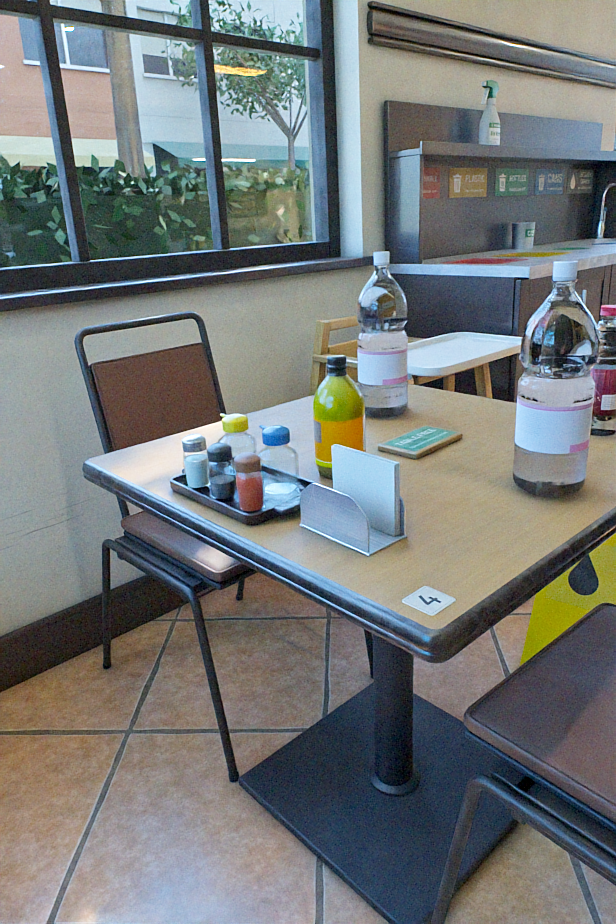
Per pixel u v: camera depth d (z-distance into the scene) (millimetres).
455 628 625
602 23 2918
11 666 1684
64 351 1616
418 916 1070
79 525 1747
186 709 1588
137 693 1651
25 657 1705
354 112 2099
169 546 1374
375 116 2134
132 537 1495
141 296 1722
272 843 1236
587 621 1053
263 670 1711
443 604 658
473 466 1007
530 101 2685
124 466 1084
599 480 933
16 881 1190
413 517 850
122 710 1596
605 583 1431
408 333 2307
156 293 1749
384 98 2143
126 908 1132
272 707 1580
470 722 867
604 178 3095
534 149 2487
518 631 1814
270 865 1194
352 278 2226
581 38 2833
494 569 718
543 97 2740
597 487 911
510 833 1232
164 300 1769
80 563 1774
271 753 1444
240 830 1266
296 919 1100
